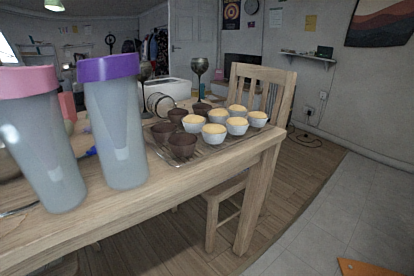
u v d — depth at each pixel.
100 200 0.316
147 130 0.593
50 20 4.029
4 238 0.226
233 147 0.502
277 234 1.056
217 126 0.471
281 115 0.874
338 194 1.332
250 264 0.886
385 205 1.177
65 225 0.253
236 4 2.630
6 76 0.168
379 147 1.709
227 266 0.885
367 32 1.510
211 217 0.811
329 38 1.803
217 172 0.445
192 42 2.921
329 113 2.120
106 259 0.867
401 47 1.387
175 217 1.197
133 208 0.328
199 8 2.707
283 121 0.871
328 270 0.801
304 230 1.063
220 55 3.314
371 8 1.449
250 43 2.731
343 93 1.895
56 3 2.736
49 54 4.062
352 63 1.703
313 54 1.926
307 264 0.847
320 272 0.796
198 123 0.518
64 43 4.430
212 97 2.233
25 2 3.344
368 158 1.812
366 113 1.738
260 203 0.759
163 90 0.819
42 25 3.974
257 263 0.891
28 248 0.221
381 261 0.829
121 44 5.436
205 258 0.932
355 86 1.755
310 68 2.137
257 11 2.408
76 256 0.463
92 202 0.309
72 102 0.638
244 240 0.849
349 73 1.764
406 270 0.802
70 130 0.533
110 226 0.355
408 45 1.360
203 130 0.473
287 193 1.391
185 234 1.078
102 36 5.051
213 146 0.506
